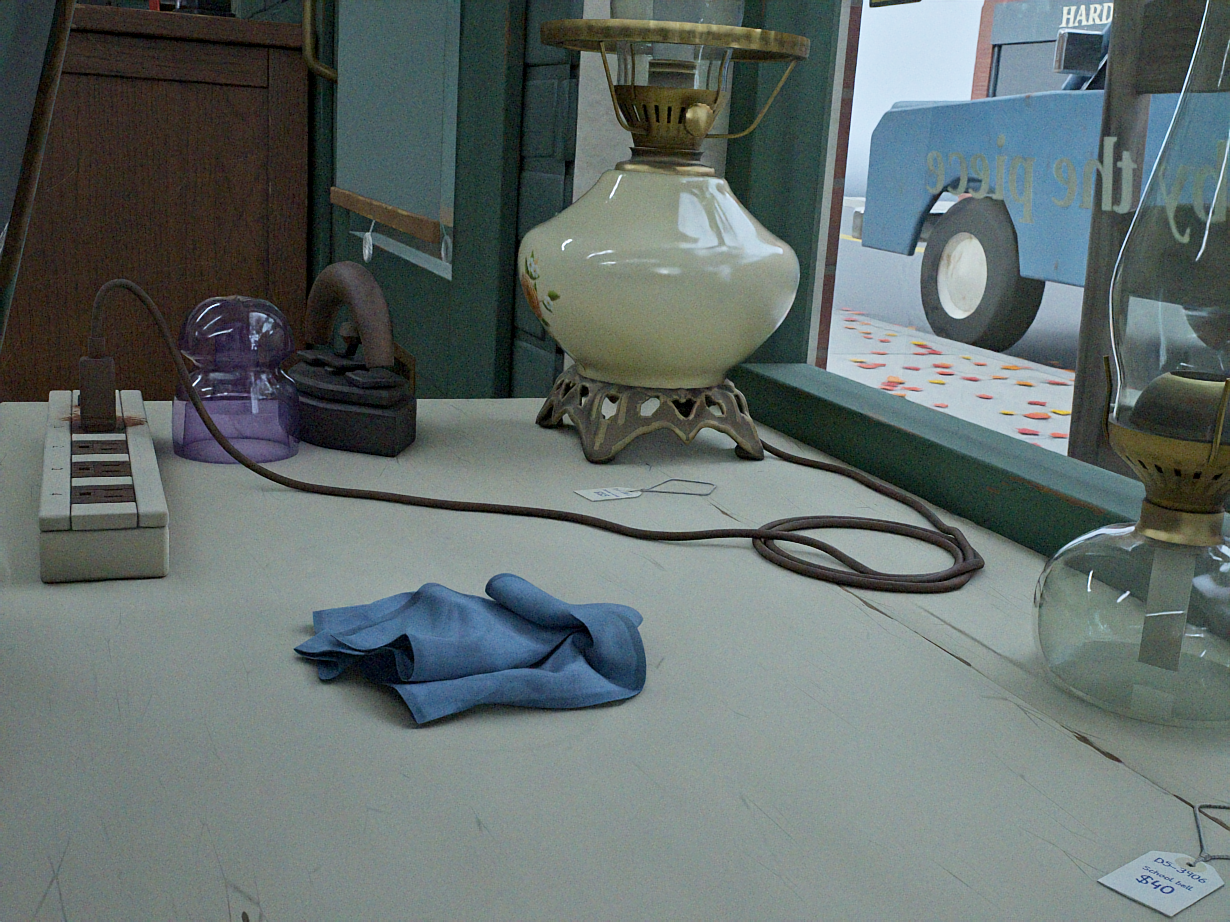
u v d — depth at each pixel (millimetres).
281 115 2117
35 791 447
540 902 400
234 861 412
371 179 1755
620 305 898
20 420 957
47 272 2062
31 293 2062
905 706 558
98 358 793
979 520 845
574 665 543
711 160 1162
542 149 1166
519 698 528
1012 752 521
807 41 924
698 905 404
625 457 960
